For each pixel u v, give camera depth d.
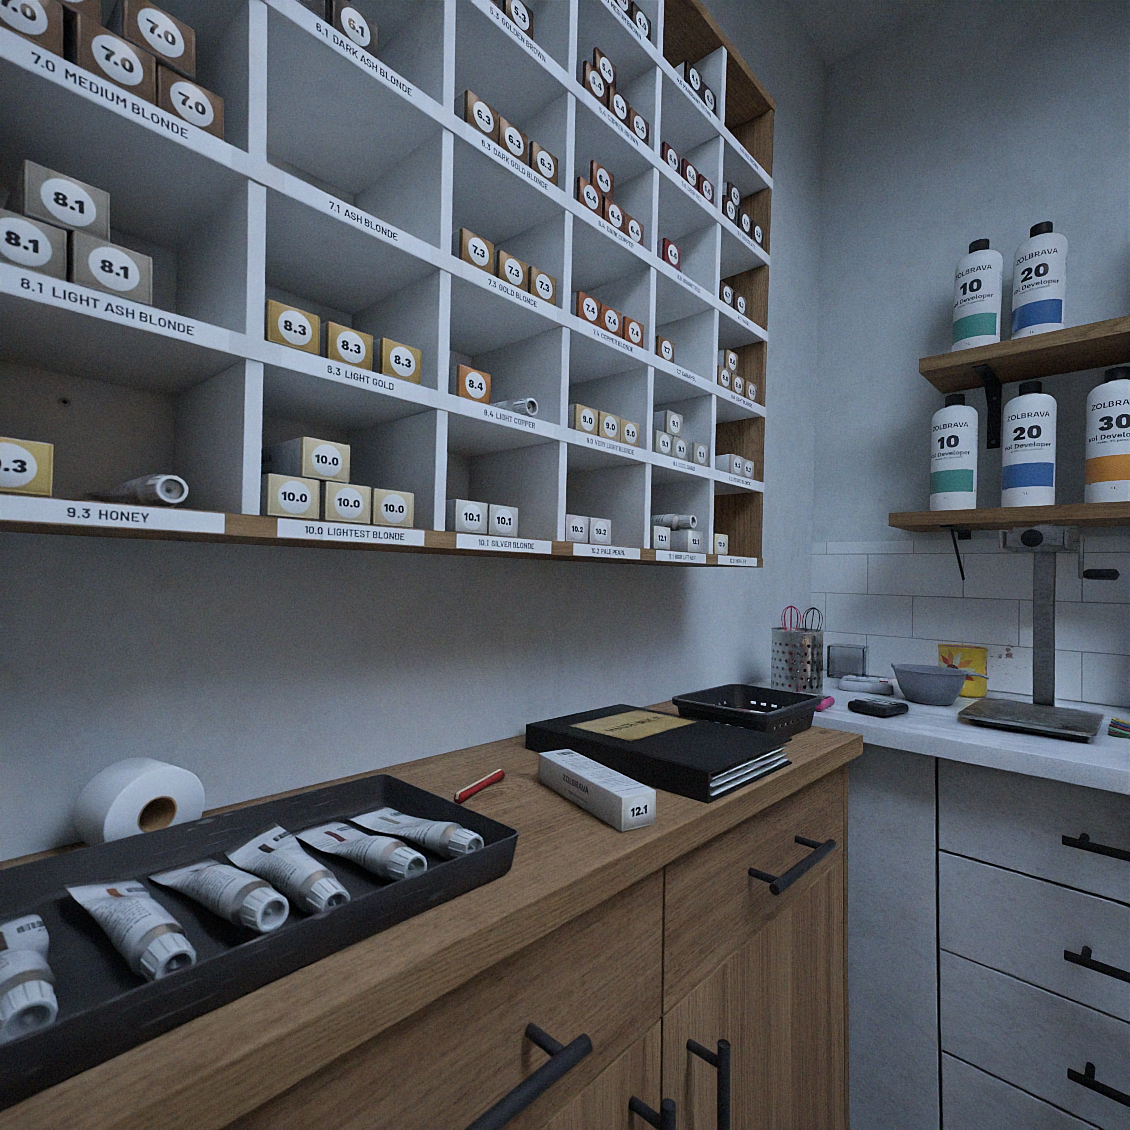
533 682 0.906
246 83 0.460
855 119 1.624
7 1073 0.269
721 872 0.673
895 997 1.015
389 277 0.596
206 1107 0.289
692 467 0.893
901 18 1.543
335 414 0.606
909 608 1.493
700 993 0.641
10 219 0.365
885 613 1.528
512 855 0.474
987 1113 0.934
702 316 0.953
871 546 1.553
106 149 0.433
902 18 1.543
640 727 0.813
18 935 0.376
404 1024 0.387
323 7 0.493
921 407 1.495
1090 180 1.308
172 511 0.418
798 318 1.578
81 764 0.526
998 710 1.073
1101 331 1.130
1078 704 1.255
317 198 0.489
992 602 1.384
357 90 0.540
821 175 1.669
